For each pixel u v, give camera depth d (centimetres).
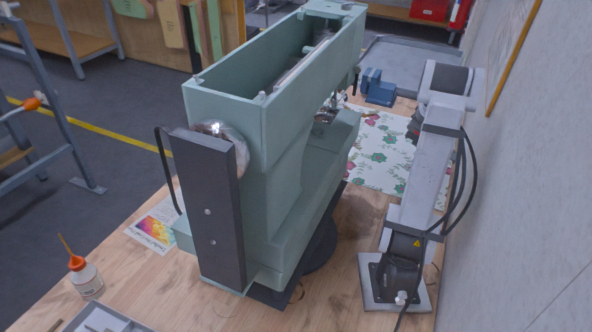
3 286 161.4
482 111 90.1
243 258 50.3
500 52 83.6
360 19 65.4
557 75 42.5
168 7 286.5
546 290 29.0
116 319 64.5
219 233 46.5
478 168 72.4
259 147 41.9
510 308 34.9
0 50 164.0
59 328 63.3
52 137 247.7
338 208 88.4
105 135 252.0
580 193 28.4
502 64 75.8
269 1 498.7
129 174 222.0
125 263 74.0
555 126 38.1
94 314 65.1
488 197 57.0
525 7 70.1
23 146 196.1
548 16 55.1
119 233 79.8
